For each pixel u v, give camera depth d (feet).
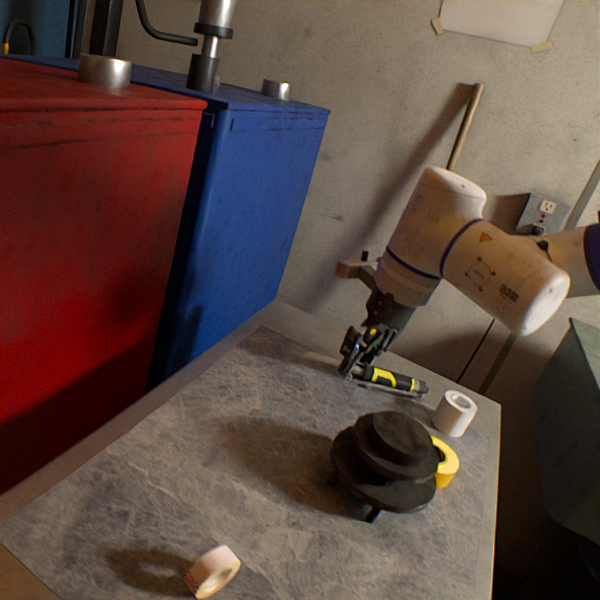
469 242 1.889
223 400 2.337
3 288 2.036
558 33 3.347
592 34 3.223
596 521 2.329
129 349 3.148
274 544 1.631
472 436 2.307
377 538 1.687
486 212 4.080
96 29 4.561
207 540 1.620
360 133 4.640
